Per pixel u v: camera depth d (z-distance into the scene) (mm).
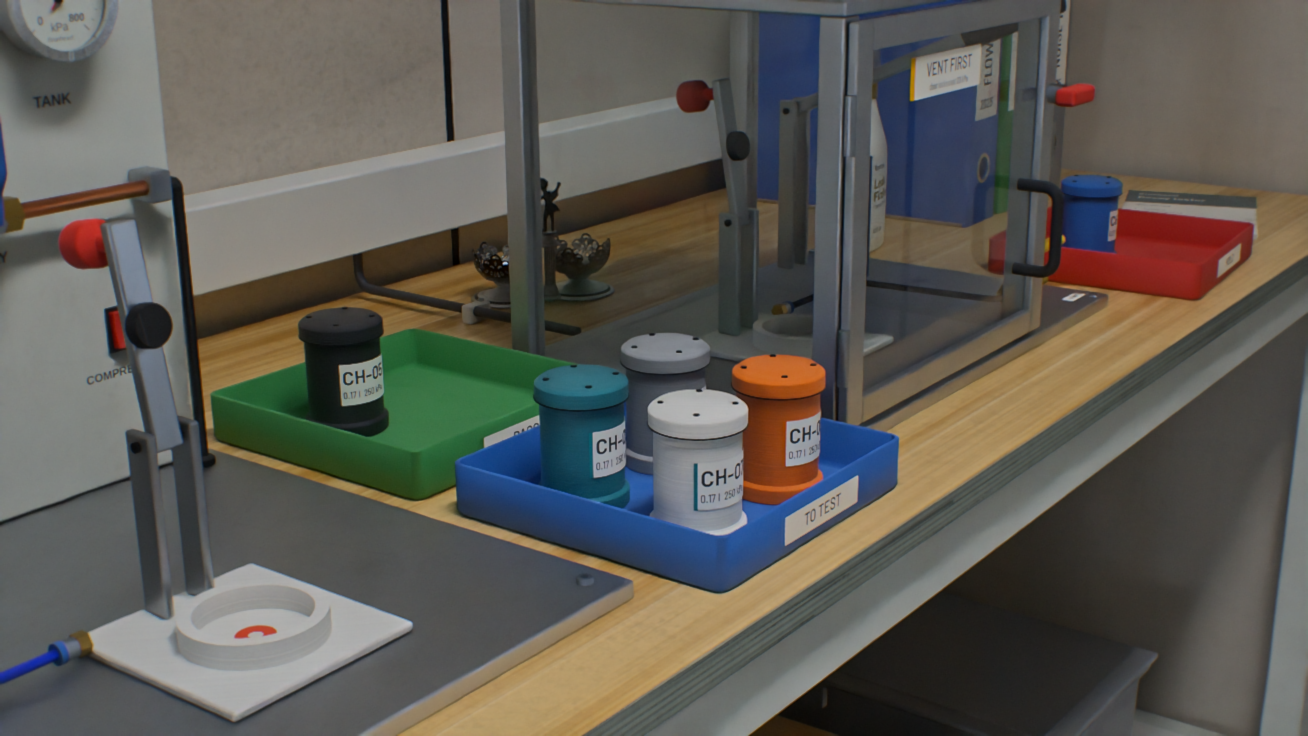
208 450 1099
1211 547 2193
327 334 1140
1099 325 1445
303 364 1236
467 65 1665
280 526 996
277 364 1355
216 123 1424
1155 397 1418
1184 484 2194
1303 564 2045
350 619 860
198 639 809
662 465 971
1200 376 1513
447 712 801
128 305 826
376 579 922
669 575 944
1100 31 2107
